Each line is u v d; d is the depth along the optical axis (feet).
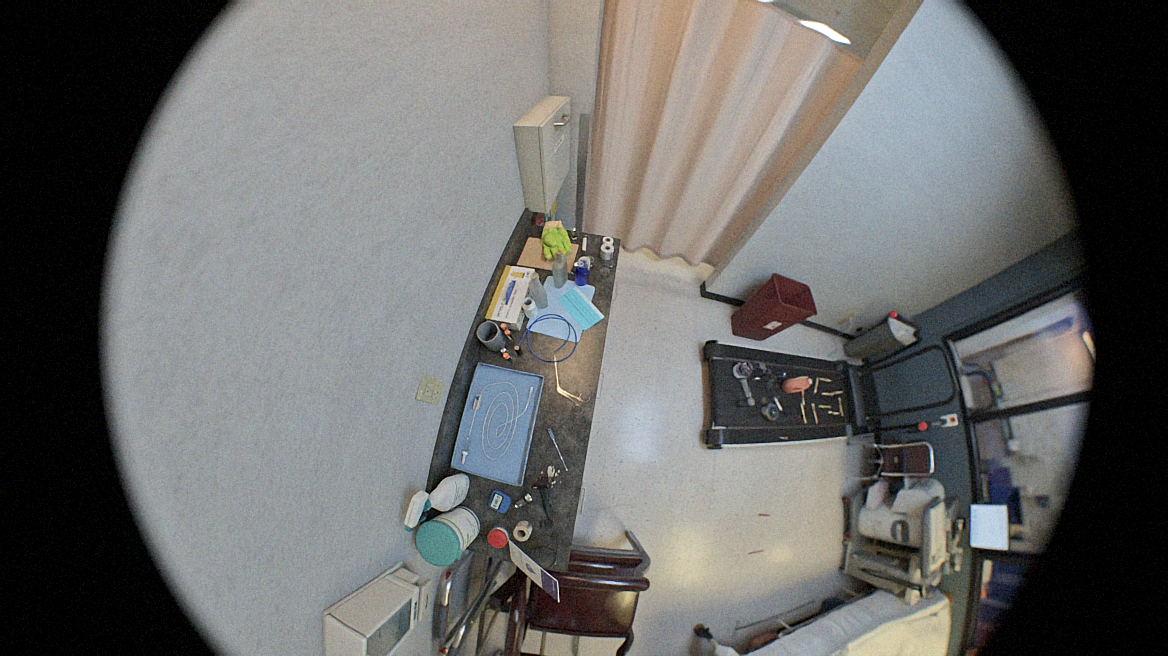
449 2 0.612
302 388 0.675
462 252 1.962
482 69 1.226
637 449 5.114
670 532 4.398
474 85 1.246
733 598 3.674
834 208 3.156
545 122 2.119
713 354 5.620
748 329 5.971
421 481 1.695
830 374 5.731
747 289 6.120
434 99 0.983
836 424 5.122
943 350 2.698
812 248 4.186
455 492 1.784
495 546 1.733
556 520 2.060
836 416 5.208
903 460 3.812
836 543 4.141
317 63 0.307
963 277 2.643
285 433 0.570
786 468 5.095
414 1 0.453
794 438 4.878
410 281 1.384
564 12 1.549
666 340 6.226
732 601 3.639
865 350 5.988
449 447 2.115
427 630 1.351
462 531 1.590
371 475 1.111
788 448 5.319
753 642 2.950
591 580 2.382
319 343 0.764
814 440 4.881
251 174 0.297
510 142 2.160
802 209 3.466
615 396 5.545
